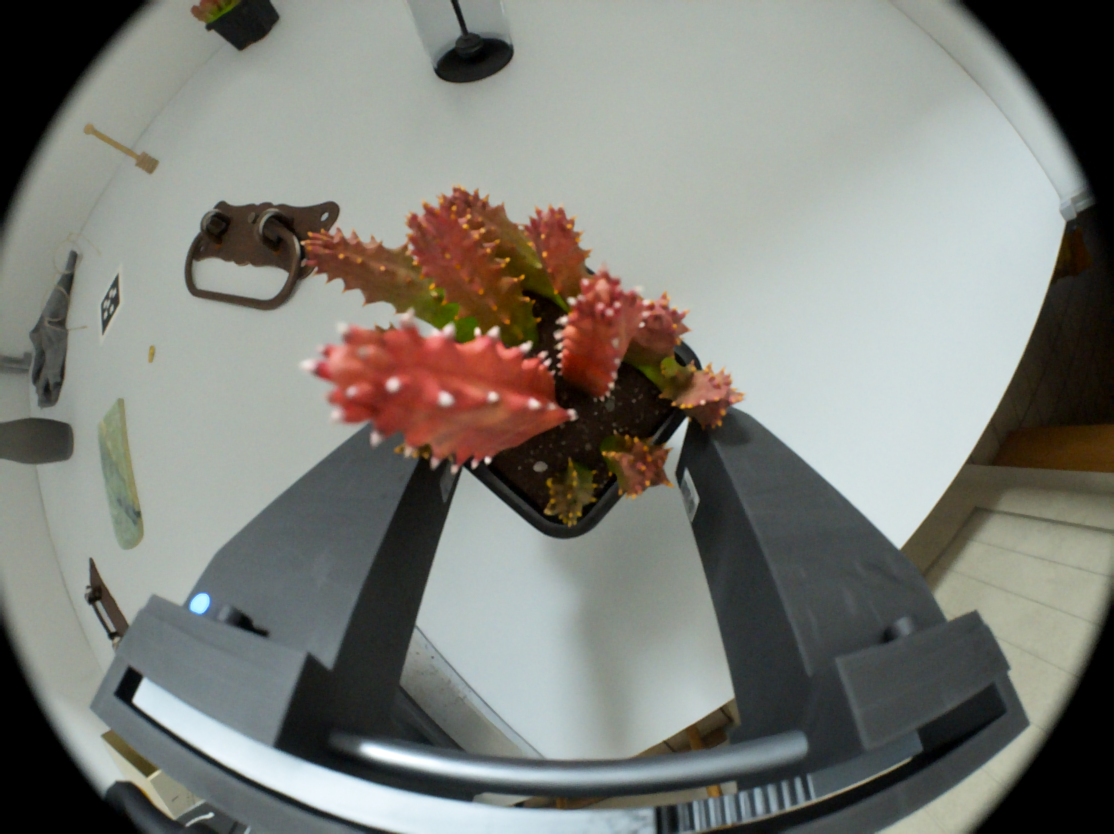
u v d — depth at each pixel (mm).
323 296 184
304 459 181
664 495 165
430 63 186
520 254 96
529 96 178
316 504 63
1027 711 174
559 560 168
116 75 137
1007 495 526
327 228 184
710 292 166
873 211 157
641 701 161
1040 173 131
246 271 192
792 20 164
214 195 201
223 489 187
